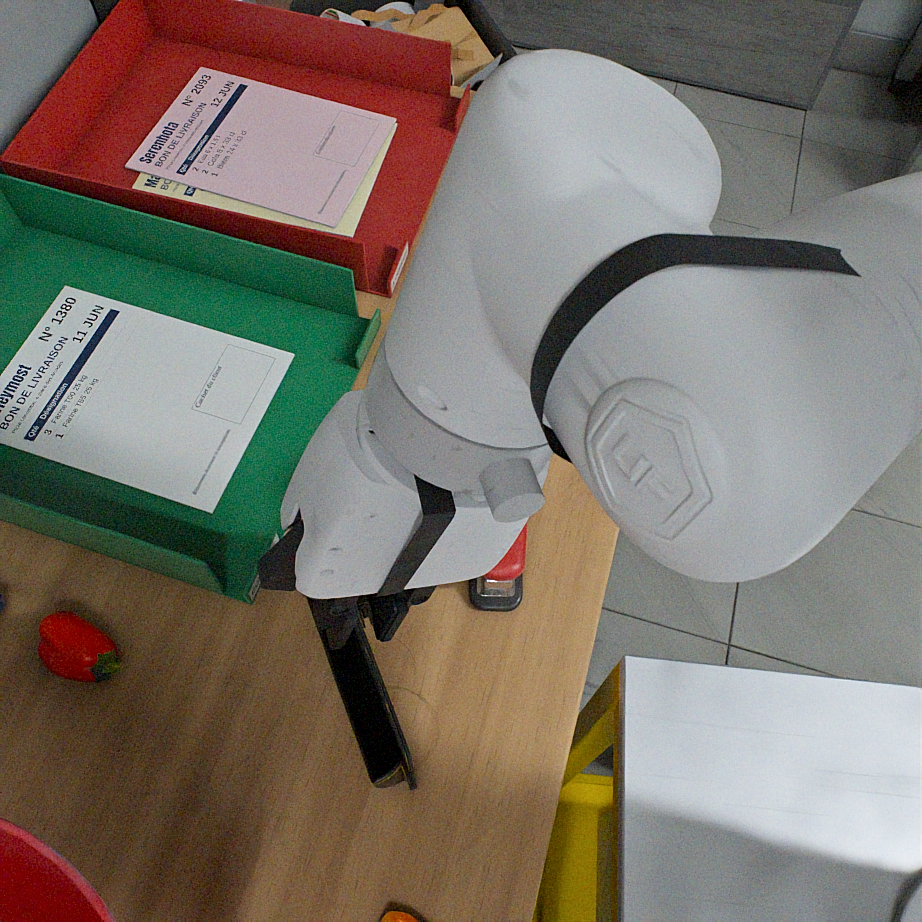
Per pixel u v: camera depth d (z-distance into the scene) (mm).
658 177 209
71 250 727
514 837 515
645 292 190
